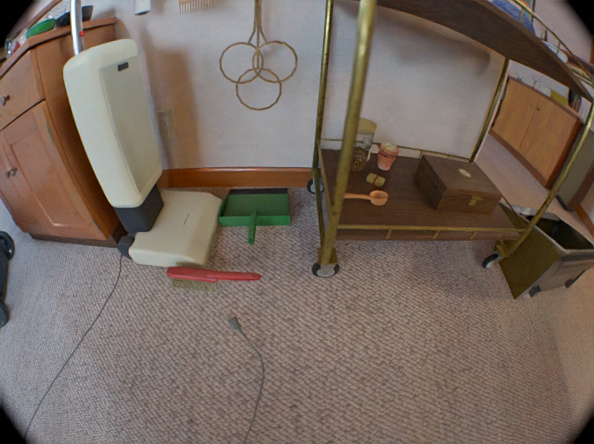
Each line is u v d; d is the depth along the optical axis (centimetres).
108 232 63.2
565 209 110.2
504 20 16.8
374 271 70.7
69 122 38.6
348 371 49.6
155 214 68.9
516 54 33.5
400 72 63.6
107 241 67.1
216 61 60.7
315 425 40.0
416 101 70.9
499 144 181.1
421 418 39.2
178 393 42.0
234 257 72.0
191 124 76.7
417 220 58.6
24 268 54.6
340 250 76.0
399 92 69.1
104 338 47.3
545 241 49.0
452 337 54.3
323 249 55.9
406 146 85.0
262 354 52.0
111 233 64.9
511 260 65.9
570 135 88.0
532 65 33.2
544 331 49.4
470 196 57.3
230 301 61.5
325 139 79.7
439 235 55.1
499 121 175.2
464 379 44.8
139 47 51.4
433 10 31.9
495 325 55.2
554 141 107.2
